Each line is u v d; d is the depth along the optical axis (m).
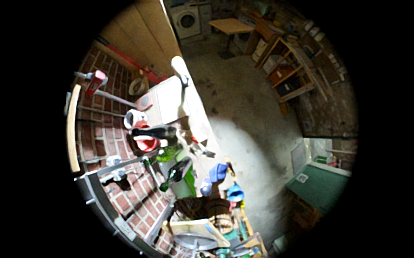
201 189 0.359
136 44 0.358
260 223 1.155
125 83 0.497
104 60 0.230
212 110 1.390
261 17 0.577
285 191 1.235
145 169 0.487
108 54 0.248
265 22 0.596
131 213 0.189
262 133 1.355
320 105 0.750
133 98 0.595
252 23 0.732
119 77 0.419
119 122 0.395
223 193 1.273
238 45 1.458
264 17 0.565
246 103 1.397
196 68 1.462
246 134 1.356
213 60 1.477
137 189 0.329
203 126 0.509
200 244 0.242
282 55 1.040
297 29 0.416
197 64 1.471
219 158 0.493
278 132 1.353
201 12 0.858
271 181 1.274
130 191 0.276
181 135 0.498
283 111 1.334
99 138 0.221
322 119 0.773
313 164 1.146
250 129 1.362
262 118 1.375
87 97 0.155
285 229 1.037
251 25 0.783
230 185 0.477
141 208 0.265
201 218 0.728
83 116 0.135
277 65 0.980
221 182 0.480
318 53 0.390
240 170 1.307
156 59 0.634
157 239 0.173
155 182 0.478
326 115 0.673
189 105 0.520
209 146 0.500
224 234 0.577
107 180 0.181
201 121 0.511
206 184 0.390
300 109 1.241
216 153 0.496
